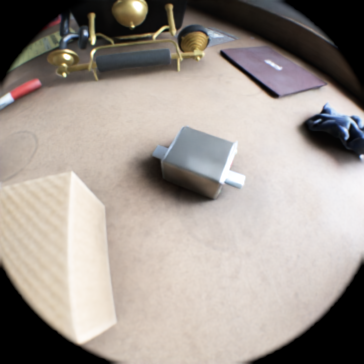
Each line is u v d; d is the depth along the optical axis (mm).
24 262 70
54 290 65
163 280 117
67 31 224
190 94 228
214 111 211
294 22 285
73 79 251
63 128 193
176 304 109
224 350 93
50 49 322
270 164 170
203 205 146
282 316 103
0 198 86
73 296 67
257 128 197
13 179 156
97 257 102
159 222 138
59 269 70
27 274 67
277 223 139
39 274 68
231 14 402
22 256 71
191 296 111
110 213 141
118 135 187
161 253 126
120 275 117
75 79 250
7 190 89
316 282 114
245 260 124
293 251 127
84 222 98
